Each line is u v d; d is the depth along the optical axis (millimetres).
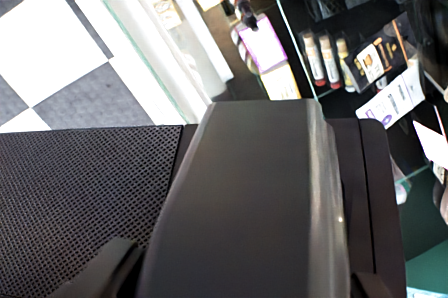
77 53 1232
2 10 1076
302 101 121
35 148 161
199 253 74
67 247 129
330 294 68
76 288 64
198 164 97
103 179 146
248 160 97
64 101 1325
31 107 1306
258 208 81
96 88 1326
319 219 78
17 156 160
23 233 134
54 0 1106
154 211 134
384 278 107
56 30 1166
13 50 1165
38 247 130
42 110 1324
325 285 68
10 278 123
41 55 1203
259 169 93
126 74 1321
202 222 80
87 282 67
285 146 100
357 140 140
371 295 76
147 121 1457
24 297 118
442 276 465
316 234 74
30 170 153
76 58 1241
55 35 1175
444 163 344
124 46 233
